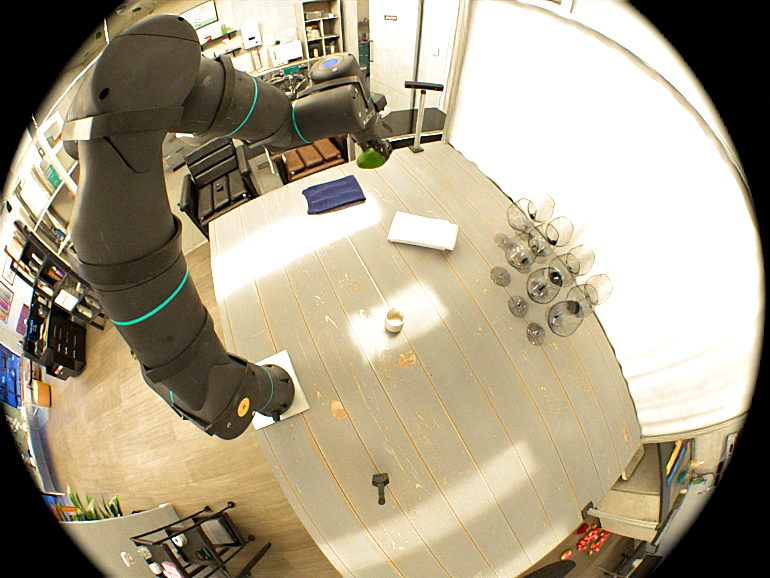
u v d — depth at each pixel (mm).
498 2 307
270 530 1041
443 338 715
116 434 1140
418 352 699
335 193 945
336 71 308
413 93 1936
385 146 559
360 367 682
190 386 207
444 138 1117
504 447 574
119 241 99
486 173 1016
